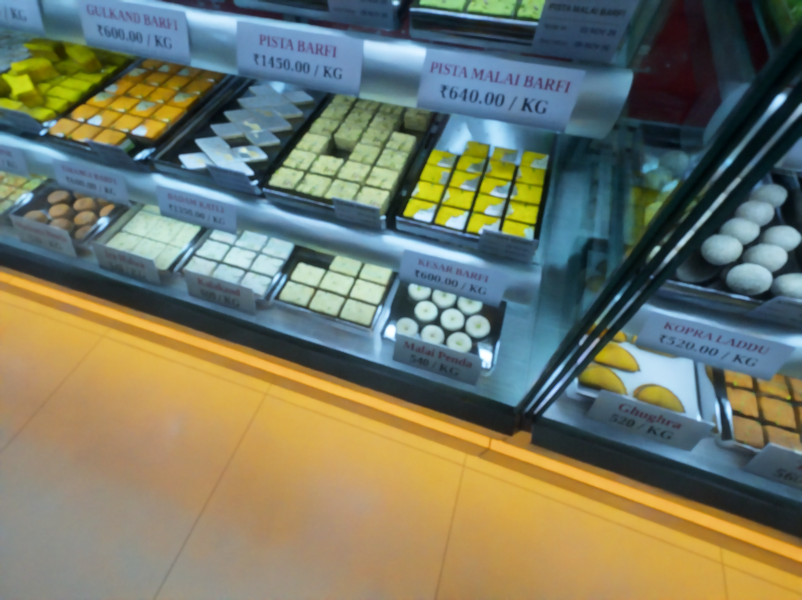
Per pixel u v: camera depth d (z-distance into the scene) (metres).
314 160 0.498
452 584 0.791
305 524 0.855
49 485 0.913
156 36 0.366
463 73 0.302
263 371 0.779
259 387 1.033
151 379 1.052
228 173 0.474
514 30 0.288
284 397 1.016
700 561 0.808
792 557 0.587
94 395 1.031
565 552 0.818
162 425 0.983
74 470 0.929
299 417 0.986
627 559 0.810
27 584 0.812
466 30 0.299
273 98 0.606
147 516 0.872
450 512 0.861
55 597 0.798
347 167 0.483
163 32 0.362
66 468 0.932
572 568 0.803
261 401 1.011
